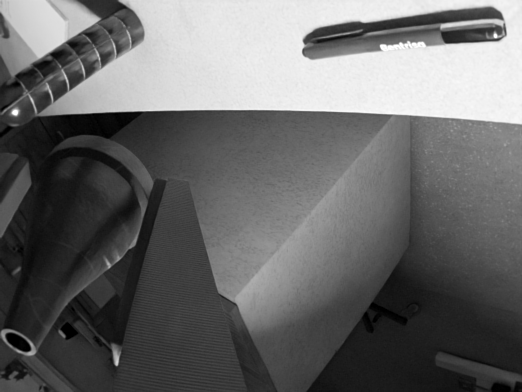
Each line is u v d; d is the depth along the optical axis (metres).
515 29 0.188
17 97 0.316
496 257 1.362
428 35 0.214
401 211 1.426
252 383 1.136
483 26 0.190
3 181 0.062
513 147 1.076
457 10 0.204
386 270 1.489
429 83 0.247
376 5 0.235
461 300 1.621
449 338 1.836
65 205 0.060
